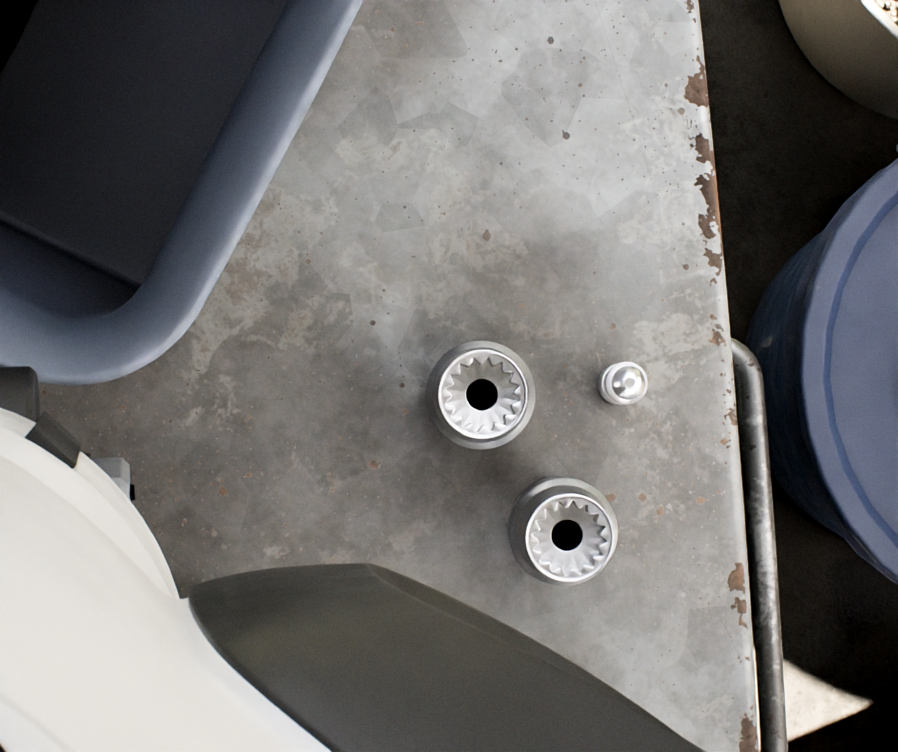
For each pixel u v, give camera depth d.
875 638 1.416
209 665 0.177
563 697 0.182
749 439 0.646
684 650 0.539
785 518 1.418
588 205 0.542
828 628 1.416
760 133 1.425
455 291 0.541
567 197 0.542
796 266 1.257
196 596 0.199
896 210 1.059
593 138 0.542
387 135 0.542
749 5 1.427
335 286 0.541
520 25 0.543
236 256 0.542
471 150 0.542
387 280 0.542
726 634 0.539
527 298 0.541
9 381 0.338
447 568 0.540
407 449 0.540
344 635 0.180
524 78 0.543
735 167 1.424
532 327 0.541
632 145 0.542
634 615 0.539
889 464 1.056
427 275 0.542
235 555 0.540
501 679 0.181
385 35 0.543
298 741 0.170
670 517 0.540
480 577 0.540
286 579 0.199
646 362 0.541
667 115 0.543
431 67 0.543
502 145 0.542
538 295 0.541
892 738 1.414
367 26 0.543
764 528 0.645
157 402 0.541
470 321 0.541
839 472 1.048
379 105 0.543
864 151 1.425
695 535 0.540
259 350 0.541
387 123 0.543
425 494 0.540
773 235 1.423
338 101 0.543
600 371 0.541
